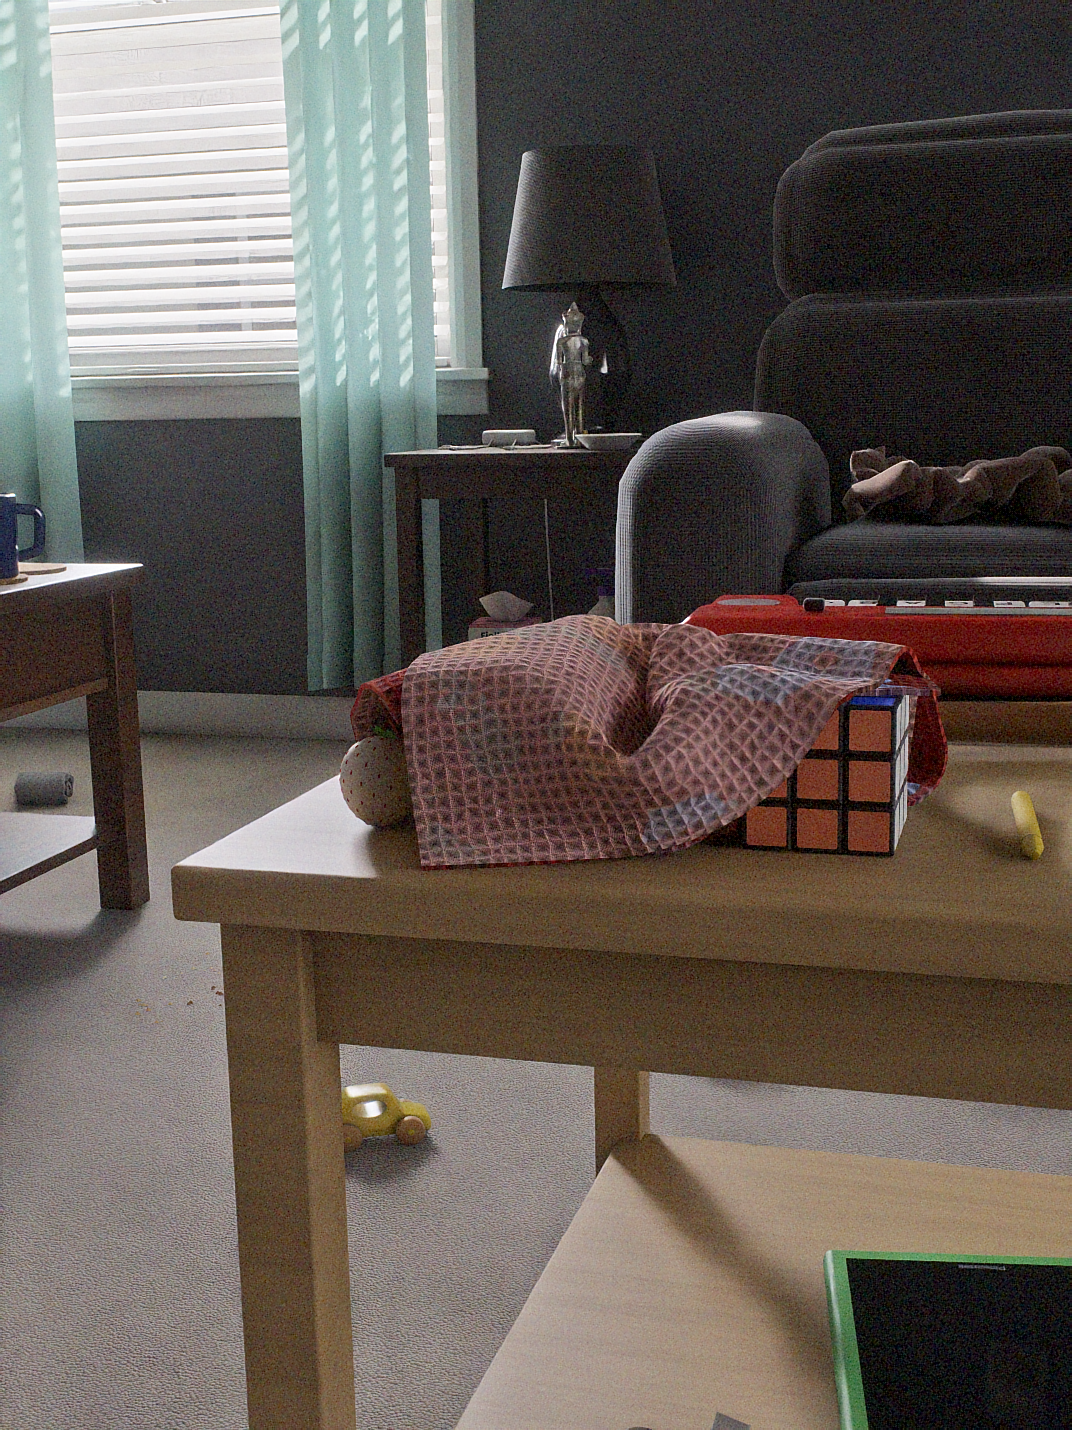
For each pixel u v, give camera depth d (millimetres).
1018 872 614
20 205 3370
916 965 573
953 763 793
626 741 653
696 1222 1118
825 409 2649
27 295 3404
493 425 3241
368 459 3219
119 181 3410
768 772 631
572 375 2826
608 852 638
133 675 2290
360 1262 1358
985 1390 898
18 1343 1251
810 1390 928
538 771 636
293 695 3458
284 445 3368
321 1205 679
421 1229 1410
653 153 3068
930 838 662
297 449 3361
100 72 3359
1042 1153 1526
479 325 3202
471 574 3205
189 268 3402
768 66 2986
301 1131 667
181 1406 1169
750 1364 954
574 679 649
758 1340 977
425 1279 1330
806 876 615
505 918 612
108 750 2274
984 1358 927
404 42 3048
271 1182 675
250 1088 669
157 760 3273
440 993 651
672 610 2104
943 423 2594
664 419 3148
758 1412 909
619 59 3055
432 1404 1165
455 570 3315
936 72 2912
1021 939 562
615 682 673
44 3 3248
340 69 3081
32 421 3444
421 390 3157
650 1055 632
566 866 634
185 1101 1677
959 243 2611
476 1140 1576
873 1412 880
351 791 686
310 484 3265
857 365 2639
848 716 631
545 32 3083
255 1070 667
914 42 2913
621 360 2928
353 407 3185
